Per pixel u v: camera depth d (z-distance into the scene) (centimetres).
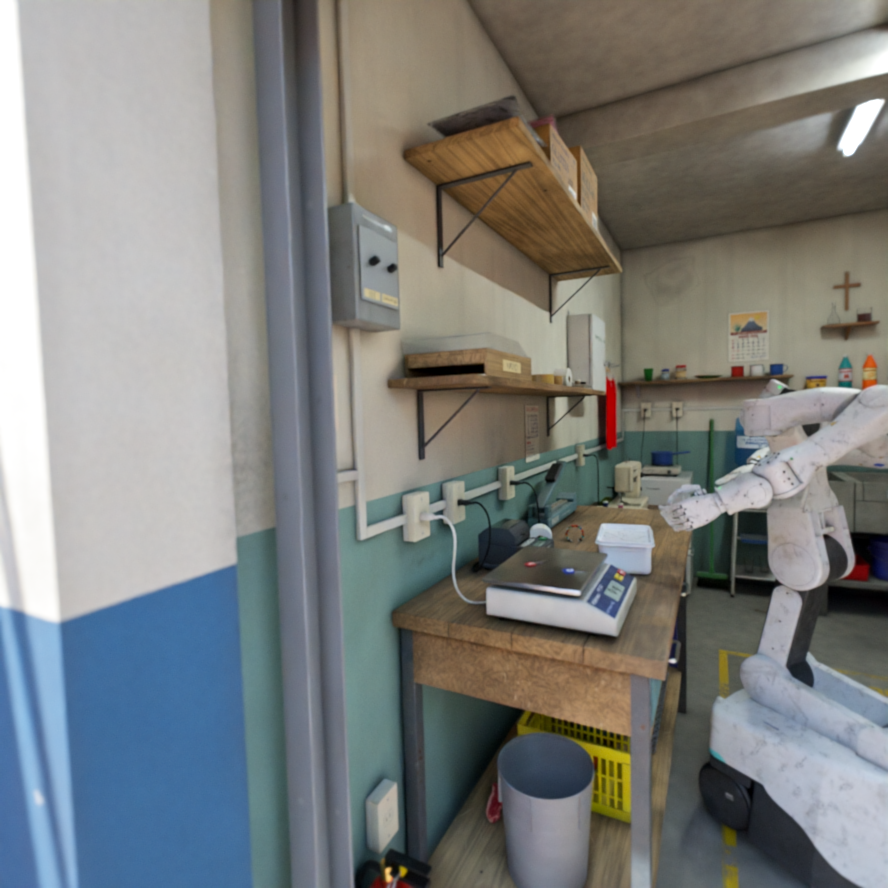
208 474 62.1
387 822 110.5
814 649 273.0
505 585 107.2
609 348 362.1
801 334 353.2
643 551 136.6
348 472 102.1
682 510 134.3
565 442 255.6
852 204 320.5
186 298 59.5
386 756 116.3
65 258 48.4
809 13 162.5
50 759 50.1
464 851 132.0
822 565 145.4
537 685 104.0
